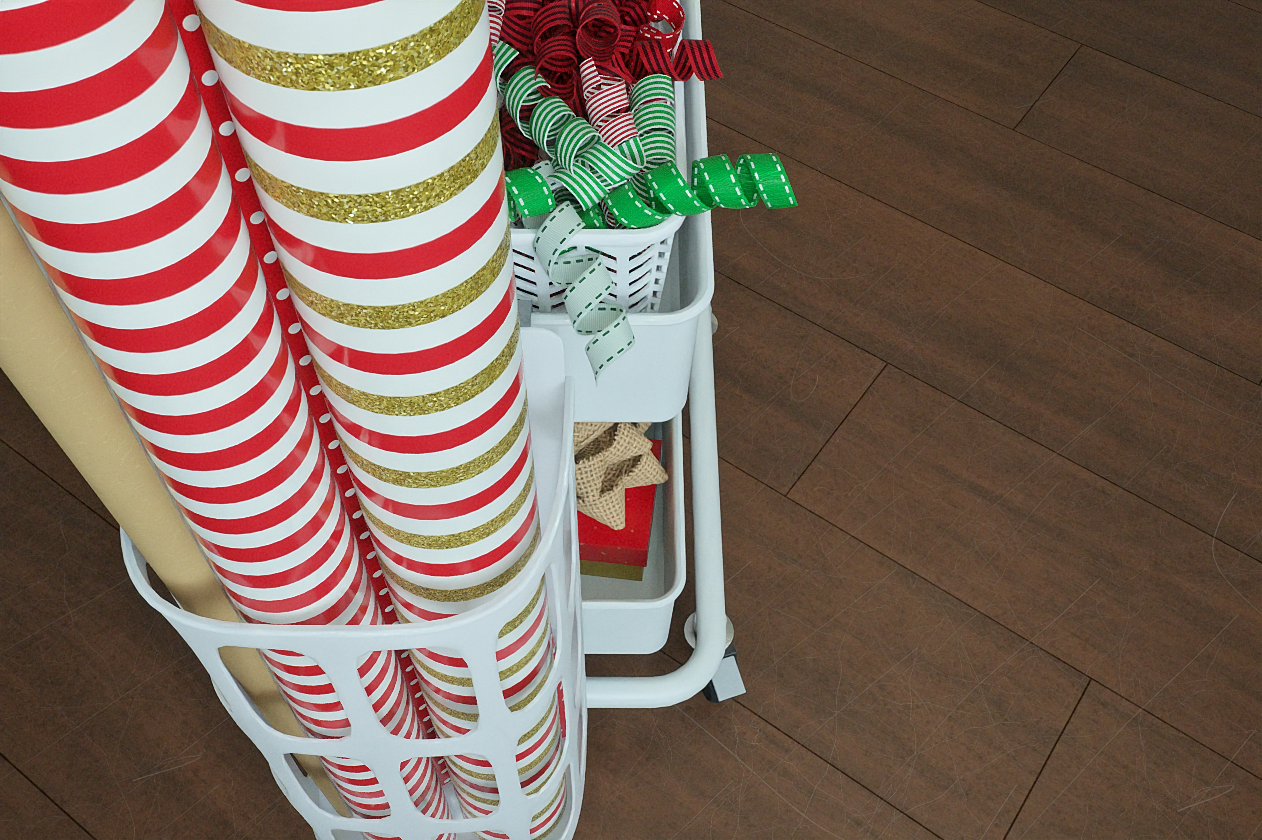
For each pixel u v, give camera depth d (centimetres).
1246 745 95.8
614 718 96.6
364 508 49.2
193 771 93.8
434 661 58.5
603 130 55.2
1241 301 122.1
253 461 40.9
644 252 55.7
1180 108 138.7
